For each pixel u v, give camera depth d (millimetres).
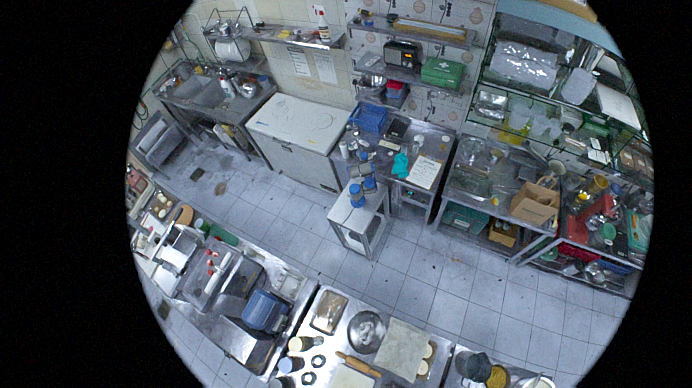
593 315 2041
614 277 2087
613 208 1273
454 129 2147
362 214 1879
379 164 2005
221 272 1192
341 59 2026
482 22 1364
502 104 1454
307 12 1764
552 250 2125
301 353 1301
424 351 1275
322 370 1255
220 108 2425
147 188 1826
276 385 1106
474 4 1300
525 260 2153
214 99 2843
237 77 2447
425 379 1213
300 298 1467
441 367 1254
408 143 2120
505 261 2357
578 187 1823
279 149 2436
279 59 2306
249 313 1178
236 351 1042
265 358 1199
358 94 1973
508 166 1946
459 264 2390
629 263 1477
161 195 1863
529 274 2306
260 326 1184
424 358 1280
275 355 1291
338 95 2402
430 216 2676
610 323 1966
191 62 2902
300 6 1739
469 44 1312
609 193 1748
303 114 2365
